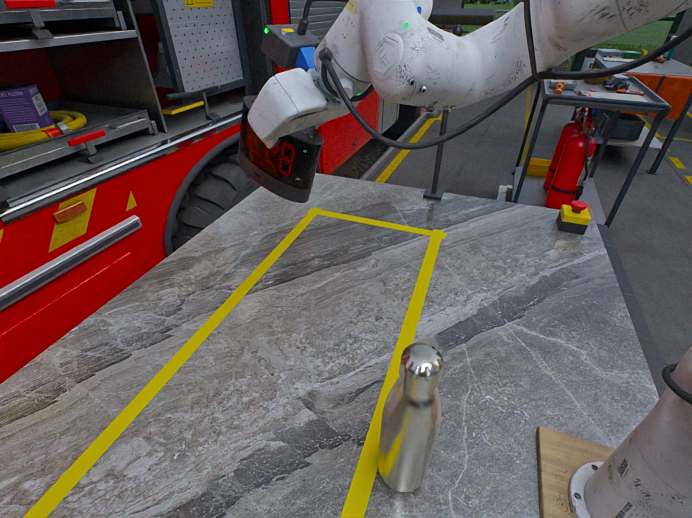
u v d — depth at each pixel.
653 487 0.359
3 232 0.887
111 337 0.721
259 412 0.591
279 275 0.882
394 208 1.159
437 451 0.539
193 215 1.598
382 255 0.949
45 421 0.577
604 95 1.876
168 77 1.398
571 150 1.998
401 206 1.170
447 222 1.086
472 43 0.387
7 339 0.932
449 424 0.573
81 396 0.614
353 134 2.824
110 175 1.105
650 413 0.374
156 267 0.909
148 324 0.750
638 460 0.373
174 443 0.549
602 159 3.467
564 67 2.235
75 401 0.606
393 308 0.787
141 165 1.196
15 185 1.000
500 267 0.905
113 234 1.145
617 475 0.403
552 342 0.708
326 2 2.071
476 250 0.966
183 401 0.607
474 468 0.519
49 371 0.655
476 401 0.606
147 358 0.679
